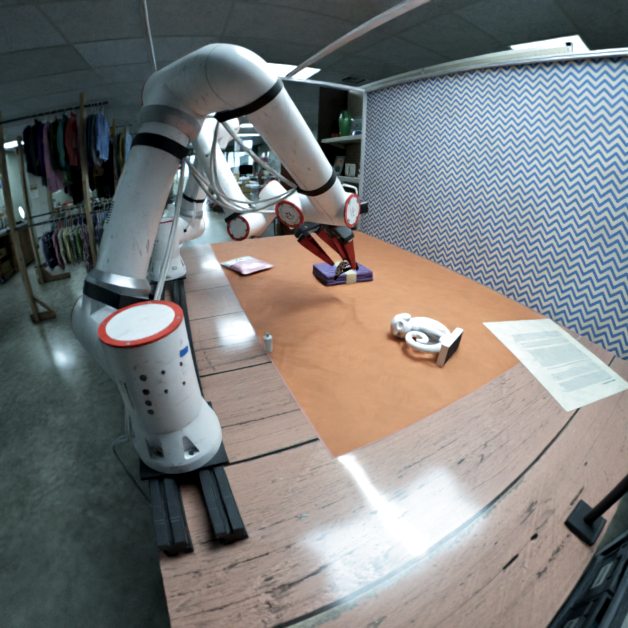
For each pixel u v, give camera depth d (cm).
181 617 20.0
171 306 36.6
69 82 182.5
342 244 86.9
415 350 76.1
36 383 149.9
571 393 56.7
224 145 96.1
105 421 136.8
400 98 141.6
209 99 34.9
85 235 228.2
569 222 80.9
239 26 157.0
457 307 100.5
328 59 236.5
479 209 117.6
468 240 127.0
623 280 65.8
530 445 44.9
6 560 54.0
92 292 35.4
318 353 74.0
